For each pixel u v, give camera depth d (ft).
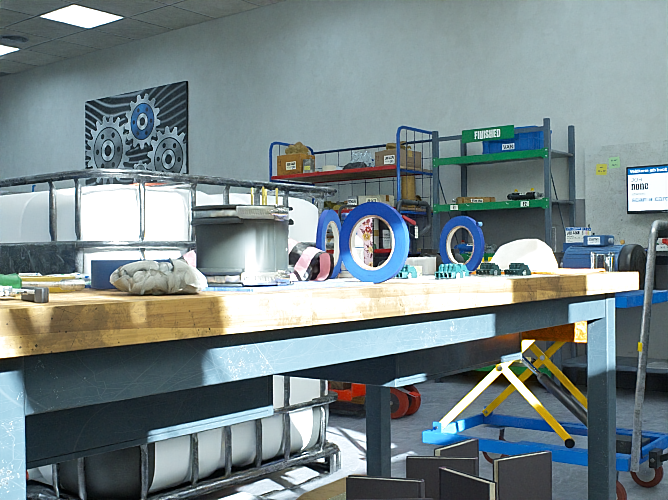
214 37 26.498
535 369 10.797
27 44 29.150
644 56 18.215
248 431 10.249
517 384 10.317
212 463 9.770
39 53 30.458
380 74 22.555
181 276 3.039
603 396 6.130
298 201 11.268
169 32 27.823
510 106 20.201
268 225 3.488
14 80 33.648
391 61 22.335
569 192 19.123
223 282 3.444
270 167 22.267
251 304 3.009
